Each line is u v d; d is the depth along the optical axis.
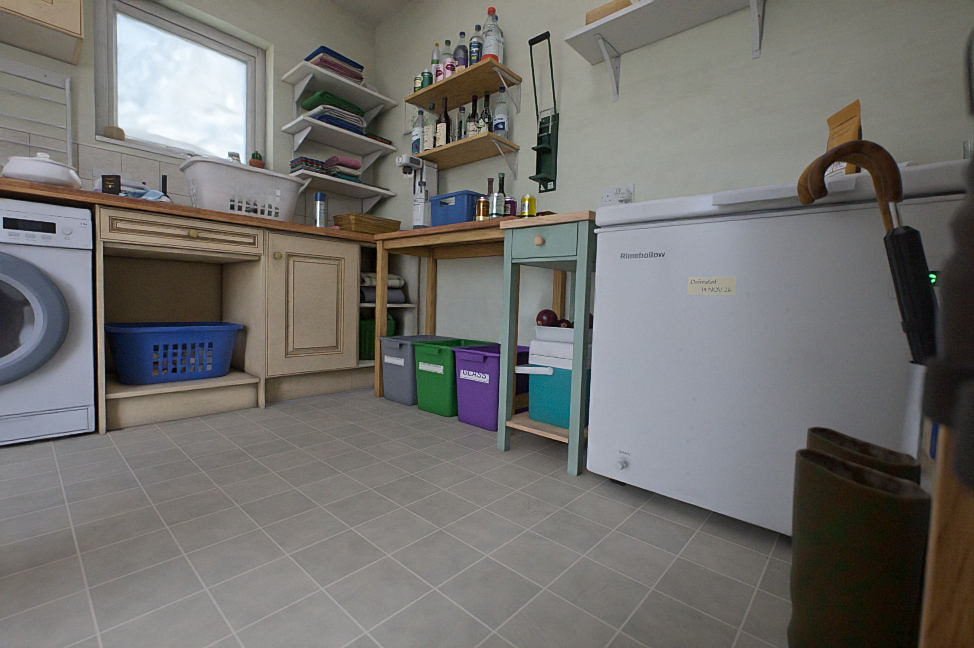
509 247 1.546
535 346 1.579
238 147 2.558
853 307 0.887
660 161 1.721
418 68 2.724
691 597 0.822
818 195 0.777
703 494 1.088
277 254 2.026
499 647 0.688
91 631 0.694
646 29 1.647
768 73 1.471
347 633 0.707
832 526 0.509
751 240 1.007
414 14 2.741
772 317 0.982
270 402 2.136
